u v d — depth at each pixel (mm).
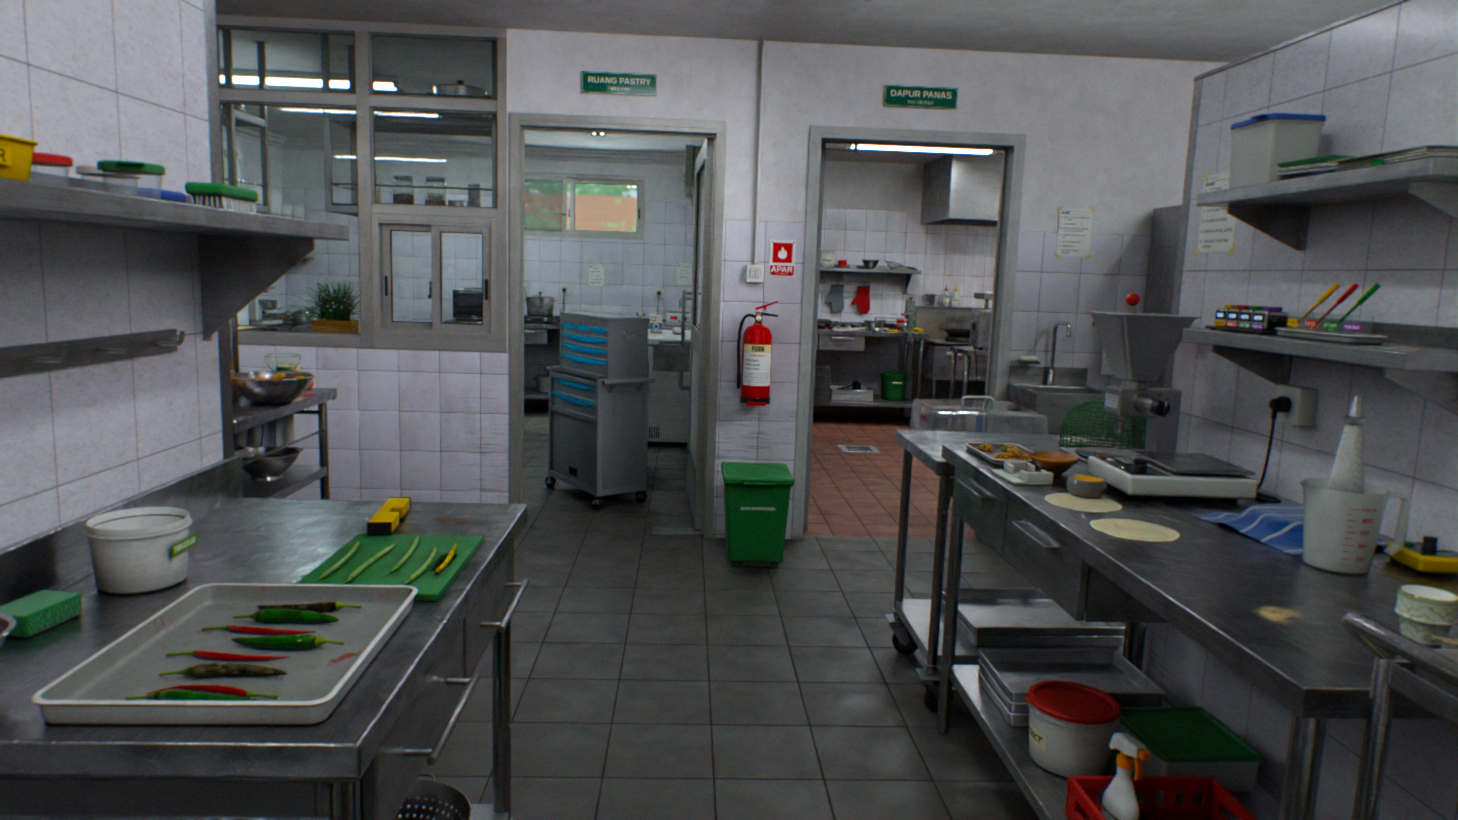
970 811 2361
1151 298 4558
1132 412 2476
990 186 7901
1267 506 1868
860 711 2886
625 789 2406
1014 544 2127
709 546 4578
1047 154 4530
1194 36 4067
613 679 3055
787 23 4086
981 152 7429
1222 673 2380
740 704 2905
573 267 8832
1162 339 2414
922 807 2371
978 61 4453
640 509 5244
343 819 983
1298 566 1597
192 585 1374
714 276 4536
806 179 4498
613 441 5195
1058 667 2590
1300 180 1810
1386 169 1587
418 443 4597
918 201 8886
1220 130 2458
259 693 1035
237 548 1556
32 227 1286
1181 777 1954
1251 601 1407
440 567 1437
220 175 1793
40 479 1317
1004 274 4596
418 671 1145
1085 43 4247
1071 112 4506
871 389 8697
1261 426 2247
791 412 4655
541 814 2283
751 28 4189
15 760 925
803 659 3264
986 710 2446
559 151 8601
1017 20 3916
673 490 5733
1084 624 3065
